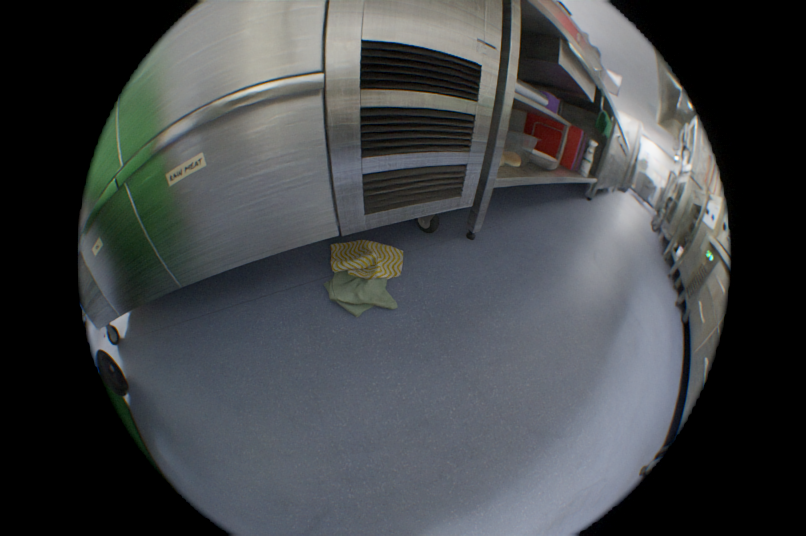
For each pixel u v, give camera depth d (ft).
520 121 4.048
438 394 1.114
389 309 1.596
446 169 1.528
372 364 1.255
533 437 0.797
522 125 4.165
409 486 0.638
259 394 0.952
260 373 1.069
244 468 0.476
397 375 1.208
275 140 0.845
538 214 3.007
